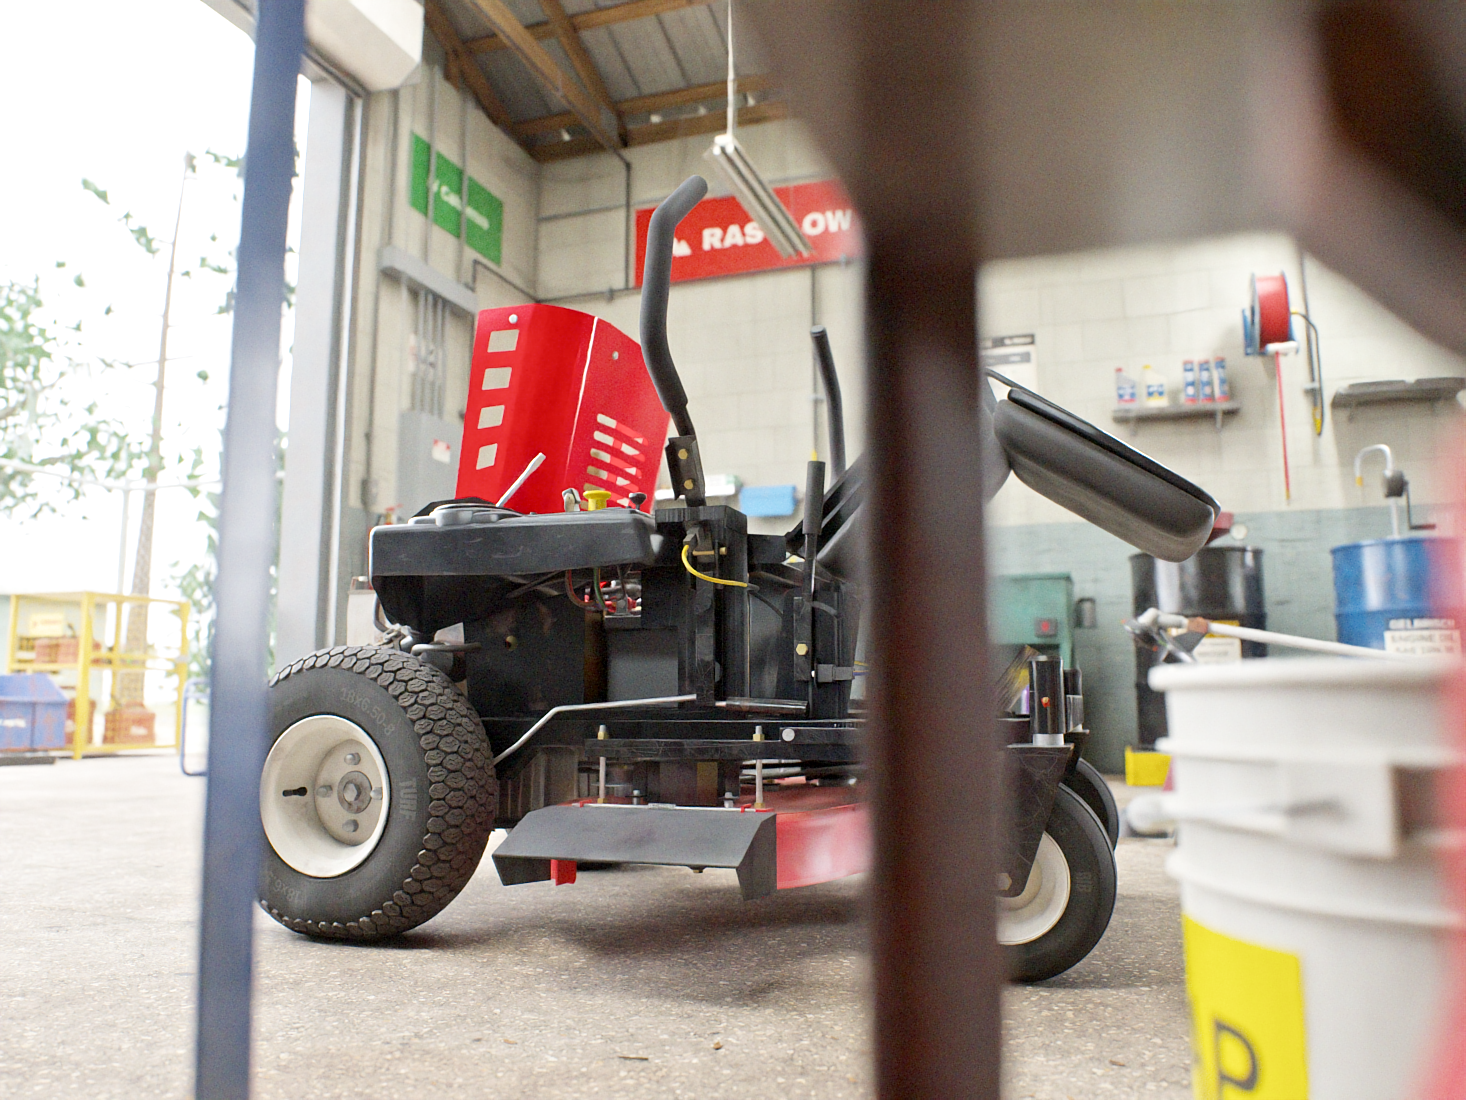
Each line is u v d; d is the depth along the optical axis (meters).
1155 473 1.581
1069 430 1.634
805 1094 0.995
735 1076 1.045
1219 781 0.493
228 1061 0.387
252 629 0.411
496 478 1.841
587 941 1.644
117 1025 1.181
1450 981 0.399
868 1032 0.242
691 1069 1.066
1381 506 5.004
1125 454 1.585
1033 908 1.397
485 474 1.846
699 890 2.092
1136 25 0.175
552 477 1.868
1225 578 4.593
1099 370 5.502
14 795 3.981
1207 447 5.289
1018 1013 1.250
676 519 1.597
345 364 4.804
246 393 0.413
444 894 1.616
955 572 0.275
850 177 0.228
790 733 1.547
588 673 1.926
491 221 6.191
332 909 1.596
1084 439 1.593
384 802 1.607
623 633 1.811
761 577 1.719
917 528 0.280
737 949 1.591
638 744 1.631
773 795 1.841
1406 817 0.414
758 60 0.186
